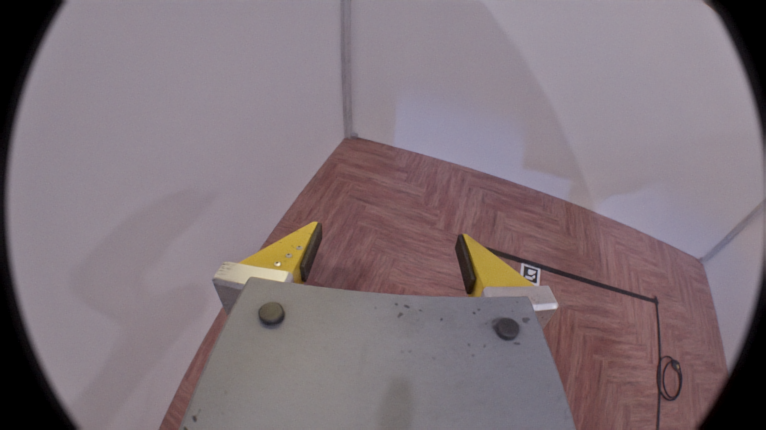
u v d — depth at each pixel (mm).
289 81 517
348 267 590
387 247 629
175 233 345
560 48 472
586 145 608
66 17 82
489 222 690
